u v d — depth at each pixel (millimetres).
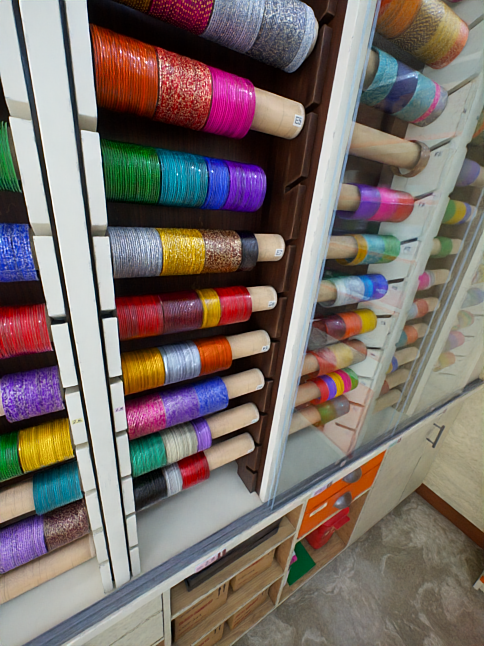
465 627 1216
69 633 490
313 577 1331
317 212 448
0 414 361
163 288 523
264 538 892
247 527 669
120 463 438
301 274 497
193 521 678
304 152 433
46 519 480
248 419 635
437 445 1561
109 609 522
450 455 1587
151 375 442
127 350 534
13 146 271
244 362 714
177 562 592
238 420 622
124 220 445
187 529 661
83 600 532
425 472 1676
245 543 835
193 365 478
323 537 1283
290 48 368
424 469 1628
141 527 656
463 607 1278
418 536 1545
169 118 337
